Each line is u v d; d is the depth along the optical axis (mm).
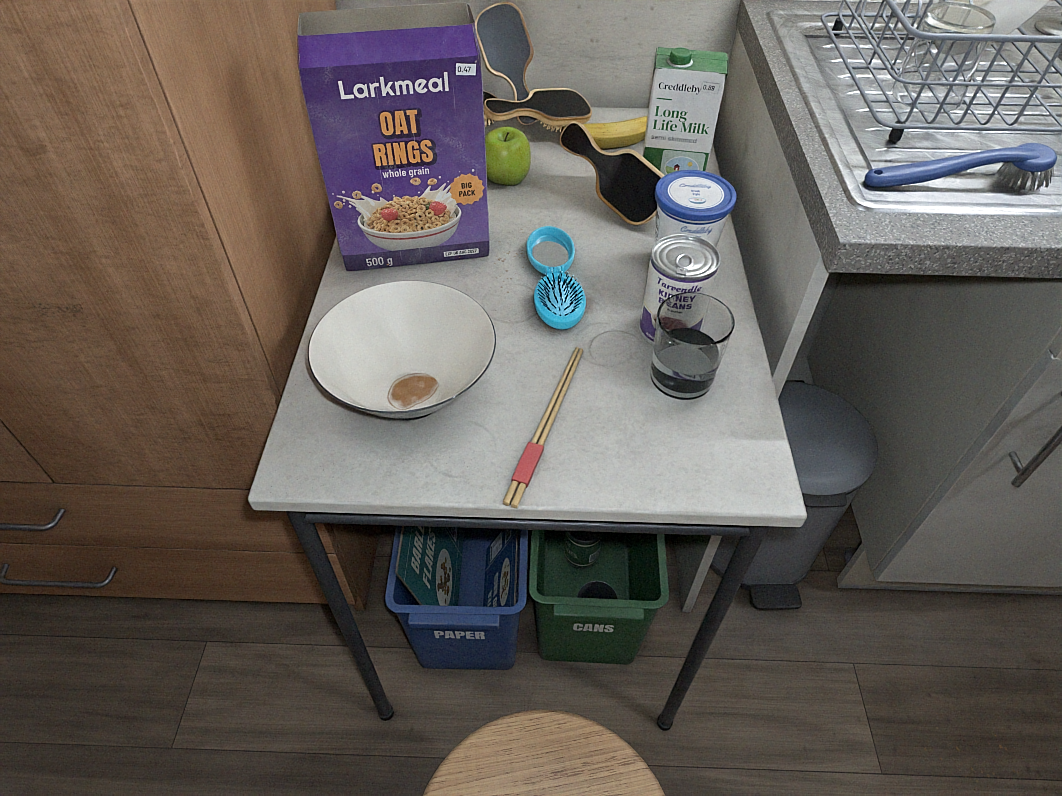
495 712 1293
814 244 775
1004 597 1445
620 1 1117
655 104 936
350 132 795
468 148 835
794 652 1369
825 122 850
